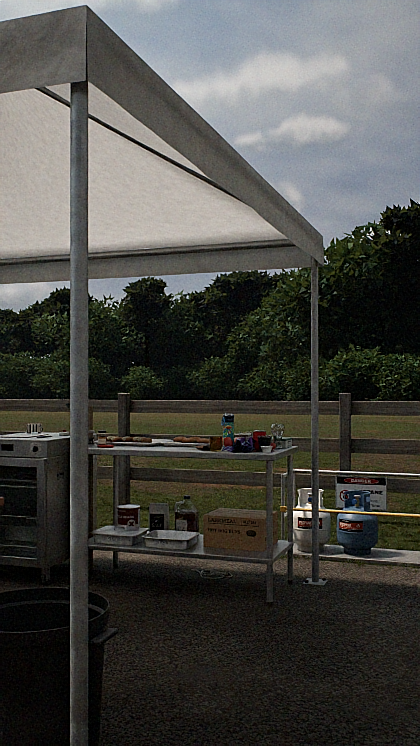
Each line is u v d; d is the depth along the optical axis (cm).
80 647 194.4
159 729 278.0
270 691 312.3
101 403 797.8
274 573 508.1
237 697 306.4
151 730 277.2
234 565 530.8
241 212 477.9
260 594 457.2
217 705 298.7
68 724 222.6
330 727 279.4
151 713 291.5
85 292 196.1
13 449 481.4
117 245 532.3
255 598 448.6
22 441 479.3
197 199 471.4
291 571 480.0
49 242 538.8
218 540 462.5
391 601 442.0
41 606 261.1
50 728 219.4
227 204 472.6
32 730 217.7
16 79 198.3
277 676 328.4
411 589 467.9
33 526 492.7
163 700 303.5
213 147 285.3
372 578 494.7
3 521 518.4
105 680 324.2
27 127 437.3
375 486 575.9
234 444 475.5
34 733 217.9
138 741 268.6
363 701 302.4
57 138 440.8
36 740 218.2
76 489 194.7
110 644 369.2
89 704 229.1
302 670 335.3
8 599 258.1
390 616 413.4
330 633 385.2
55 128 434.8
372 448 700.6
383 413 697.4
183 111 255.5
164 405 773.0
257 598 448.6
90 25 193.6
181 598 448.8
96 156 449.0
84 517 195.3
